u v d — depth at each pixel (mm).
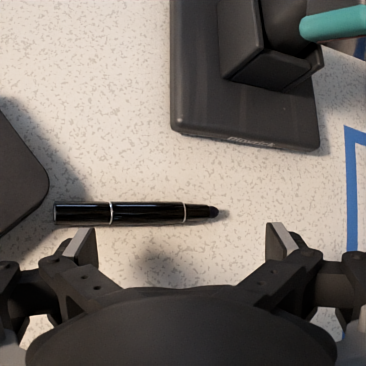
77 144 244
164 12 290
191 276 253
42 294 154
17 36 244
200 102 262
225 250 266
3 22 242
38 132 236
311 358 69
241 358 61
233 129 267
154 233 250
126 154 255
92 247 194
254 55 243
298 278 135
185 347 62
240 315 74
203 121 259
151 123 266
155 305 75
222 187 275
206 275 257
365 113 350
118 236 241
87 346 67
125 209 233
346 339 113
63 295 136
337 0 160
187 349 62
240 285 125
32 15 250
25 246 220
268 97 284
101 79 259
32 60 244
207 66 270
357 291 132
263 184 288
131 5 281
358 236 313
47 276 148
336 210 310
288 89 285
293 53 256
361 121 345
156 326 68
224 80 273
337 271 152
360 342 110
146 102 268
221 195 273
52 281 144
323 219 303
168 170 263
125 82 265
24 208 204
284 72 262
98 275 135
